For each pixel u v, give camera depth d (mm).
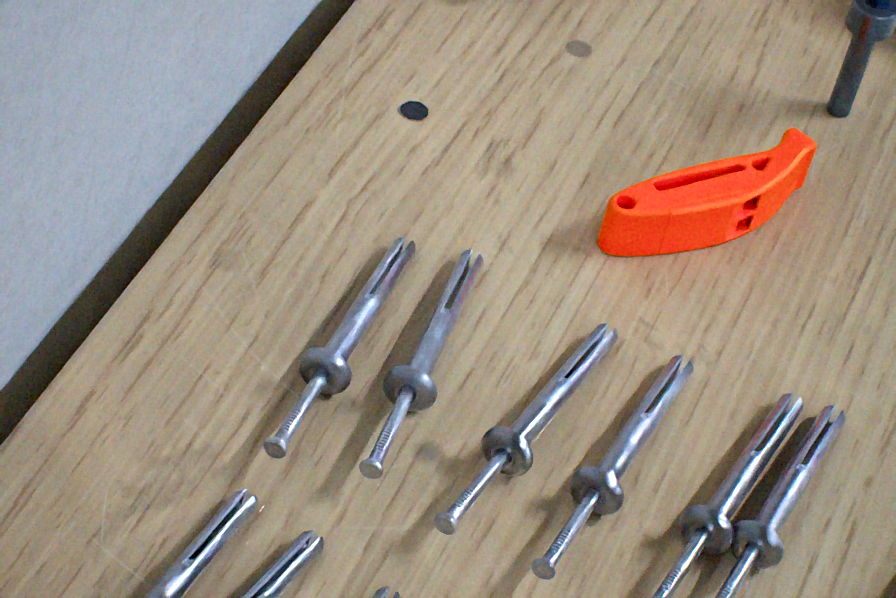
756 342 526
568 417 501
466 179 552
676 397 510
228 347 501
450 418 495
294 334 507
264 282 517
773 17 617
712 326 528
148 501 467
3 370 504
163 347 498
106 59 488
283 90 626
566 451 493
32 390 527
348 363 503
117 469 472
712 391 513
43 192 484
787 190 557
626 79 589
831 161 577
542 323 520
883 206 567
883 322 537
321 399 494
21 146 462
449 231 538
